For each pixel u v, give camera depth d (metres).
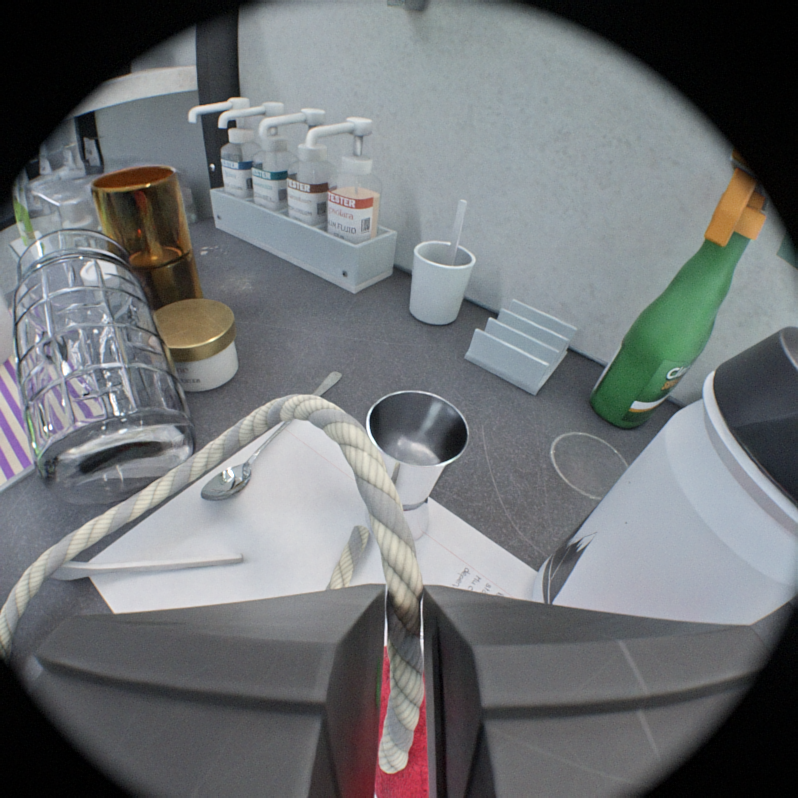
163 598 0.189
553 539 0.237
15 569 0.185
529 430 0.299
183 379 0.279
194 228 0.496
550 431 0.301
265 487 0.241
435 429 0.201
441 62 0.304
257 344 0.337
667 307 0.248
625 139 0.260
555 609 0.051
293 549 0.216
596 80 0.246
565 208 0.317
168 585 0.194
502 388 0.330
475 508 0.247
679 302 0.242
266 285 0.407
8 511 0.207
